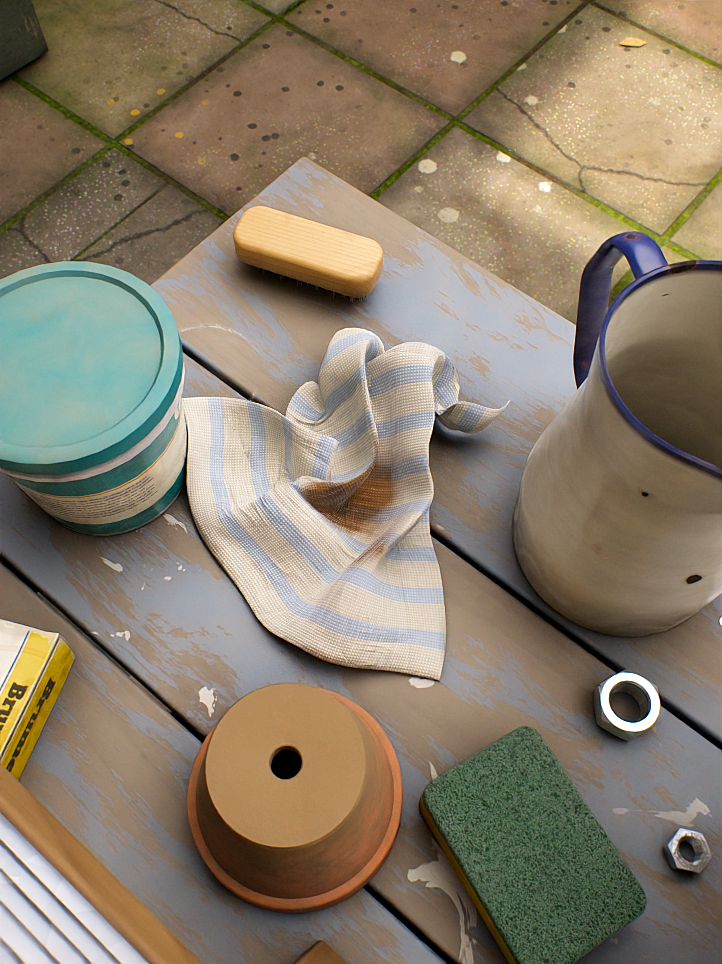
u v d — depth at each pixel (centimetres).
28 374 43.4
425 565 50.9
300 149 150.6
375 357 52.8
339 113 154.4
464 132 152.6
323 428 54.0
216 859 41.9
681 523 38.9
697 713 47.5
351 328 52.8
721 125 153.5
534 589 50.2
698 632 49.5
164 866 44.1
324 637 47.1
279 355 57.4
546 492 44.4
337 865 39.4
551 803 42.5
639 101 156.0
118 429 41.8
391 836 42.8
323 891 41.3
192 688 48.1
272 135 152.0
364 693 48.0
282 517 49.6
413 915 43.3
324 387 52.5
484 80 158.3
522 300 59.5
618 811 45.4
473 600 50.3
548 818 42.2
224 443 53.6
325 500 50.1
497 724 47.3
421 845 44.7
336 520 51.6
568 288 138.1
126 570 51.0
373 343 51.8
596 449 39.2
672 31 164.2
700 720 47.4
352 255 56.7
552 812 42.3
